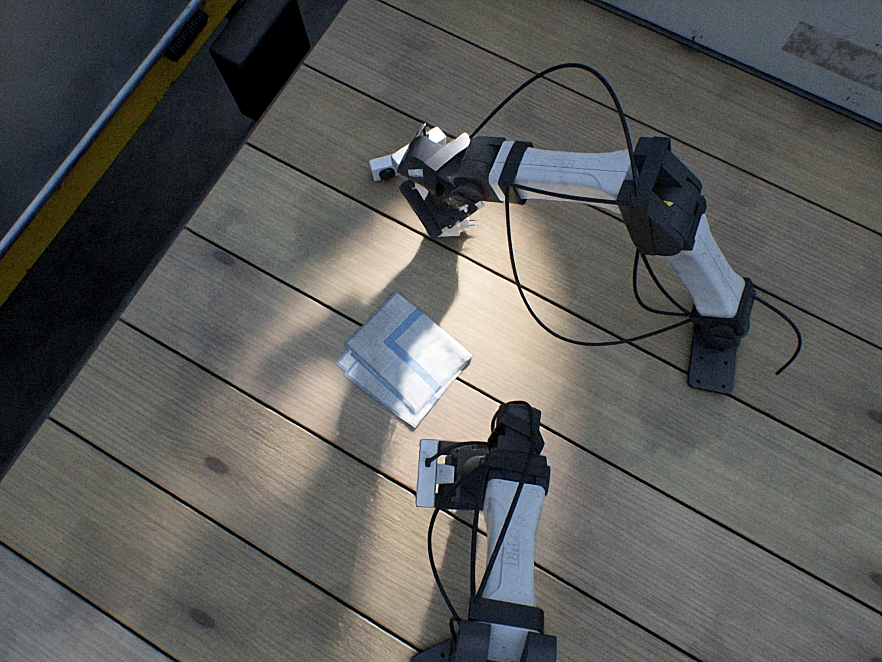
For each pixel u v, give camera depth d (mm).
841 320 1159
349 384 1147
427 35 1331
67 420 1140
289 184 1250
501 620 645
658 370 1142
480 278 1193
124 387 1153
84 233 2195
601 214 1221
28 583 1071
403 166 976
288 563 1071
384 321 1171
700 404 1125
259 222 1231
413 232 1220
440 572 1062
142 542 1084
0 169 1163
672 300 998
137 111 1396
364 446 1118
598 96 1288
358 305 1184
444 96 1293
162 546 1082
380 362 1151
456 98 1292
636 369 1143
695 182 850
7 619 1057
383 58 1319
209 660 1035
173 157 2264
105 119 1293
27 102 1153
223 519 1091
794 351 1146
